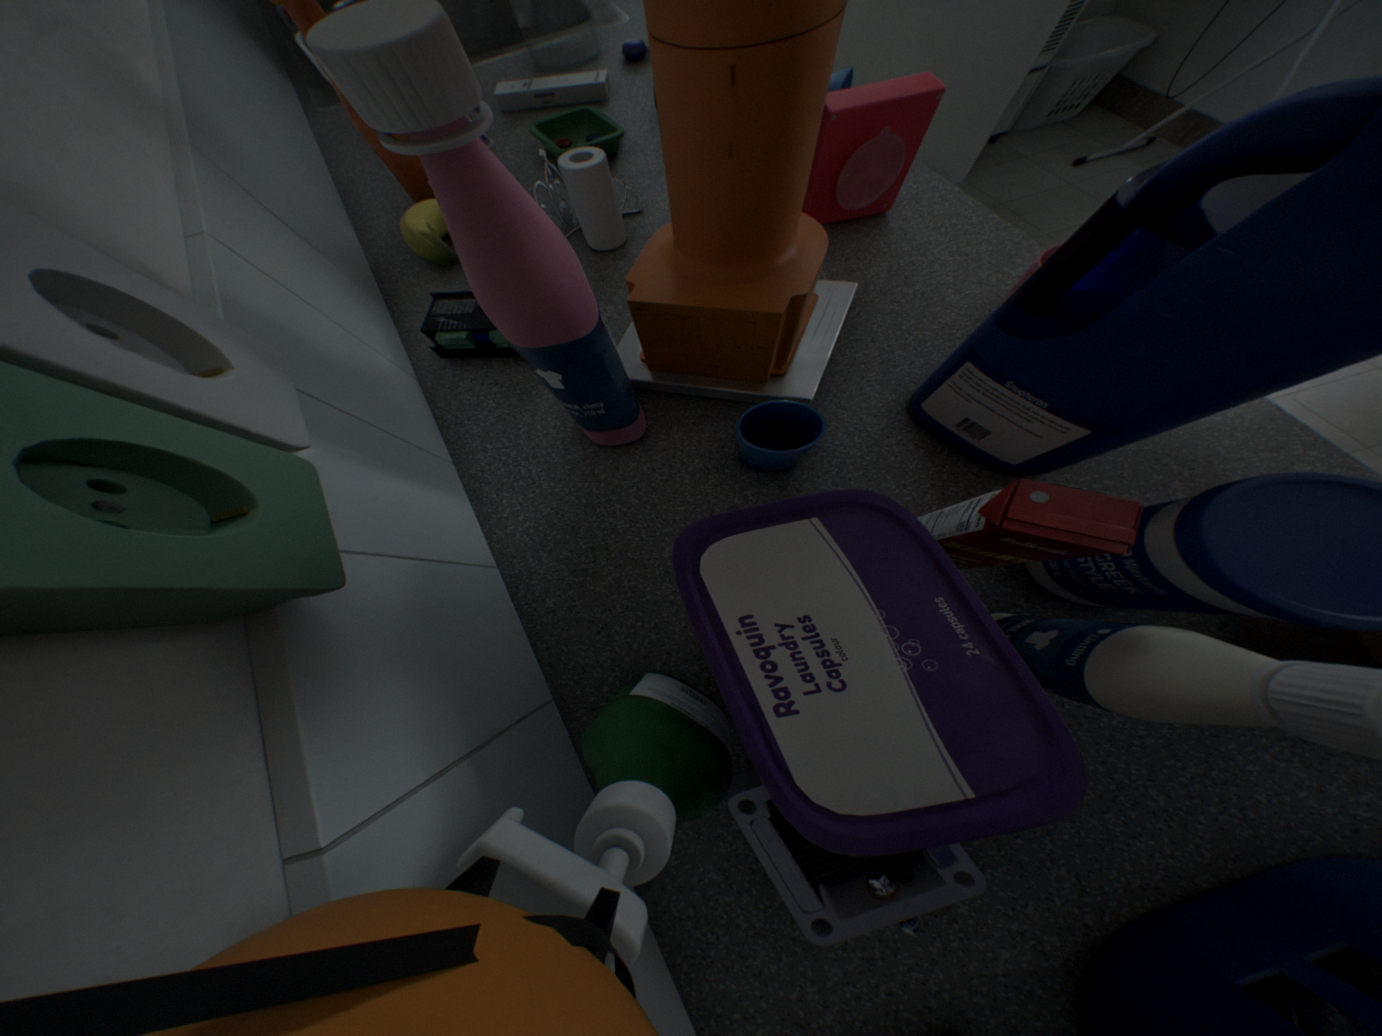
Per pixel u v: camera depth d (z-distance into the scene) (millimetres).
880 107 271
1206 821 195
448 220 131
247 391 132
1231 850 190
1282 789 196
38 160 154
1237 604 150
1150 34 1423
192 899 87
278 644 123
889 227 348
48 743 82
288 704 116
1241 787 198
